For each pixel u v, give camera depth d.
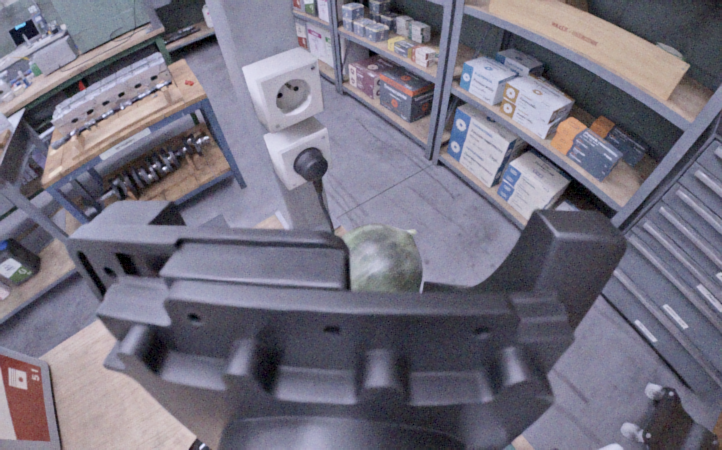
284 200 0.451
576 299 0.061
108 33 1.345
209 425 0.054
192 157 1.651
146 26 1.438
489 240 1.508
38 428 0.300
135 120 1.144
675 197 0.763
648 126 1.042
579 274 0.056
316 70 0.281
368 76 1.977
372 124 2.073
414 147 1.920
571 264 0.055
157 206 0.059
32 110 1.216
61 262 1.296
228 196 1.754
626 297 1.107
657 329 1.006
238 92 0.336
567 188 1.562
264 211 1.675
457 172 1.678
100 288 0.057
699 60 0.730
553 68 1.309
